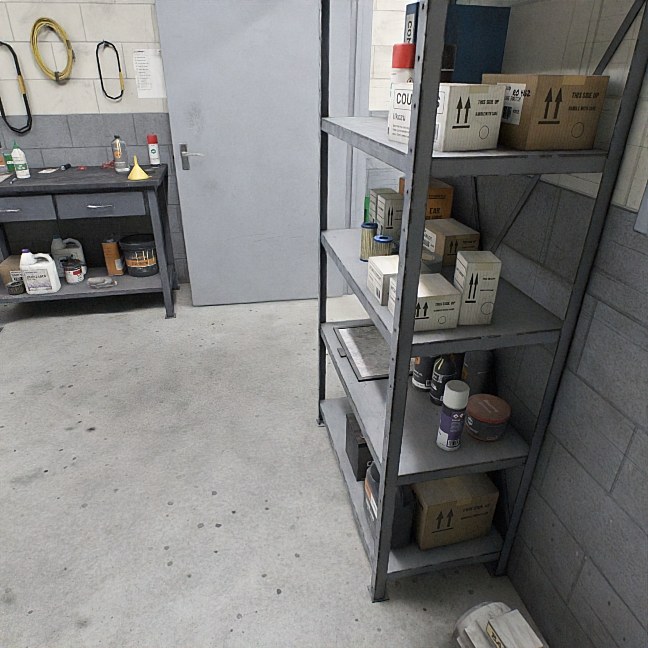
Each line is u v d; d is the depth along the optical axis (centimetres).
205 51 266.8
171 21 257.7
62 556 162.6
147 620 143.8
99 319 318.7
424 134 86.9
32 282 301.5
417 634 140.7
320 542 168.5
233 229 315.3
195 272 324.4
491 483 150.7
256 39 268.2
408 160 91.2
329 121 153.2
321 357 211.7
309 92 285.2
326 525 174.9
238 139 290.7
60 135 310.8
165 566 159.8
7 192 268.4
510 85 100.3
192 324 313.1
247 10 261.2
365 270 147.7
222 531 172.3
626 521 105.0
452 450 134.8
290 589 153.0
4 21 278.2
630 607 105.7
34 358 275.0
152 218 290.1
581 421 116.5
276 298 343.1
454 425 130.7
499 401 141.0
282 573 157.9
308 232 324.7
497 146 103.4
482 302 113.5
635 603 104.2
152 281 325.0
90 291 309.9
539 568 138.9
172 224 351.0
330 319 320.4
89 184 271.1
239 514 179.0
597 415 111.1
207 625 142.7
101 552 164.2
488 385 158.8
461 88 90.5
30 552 163.8
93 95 304.4
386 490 127.8
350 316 324.5
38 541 167.7
